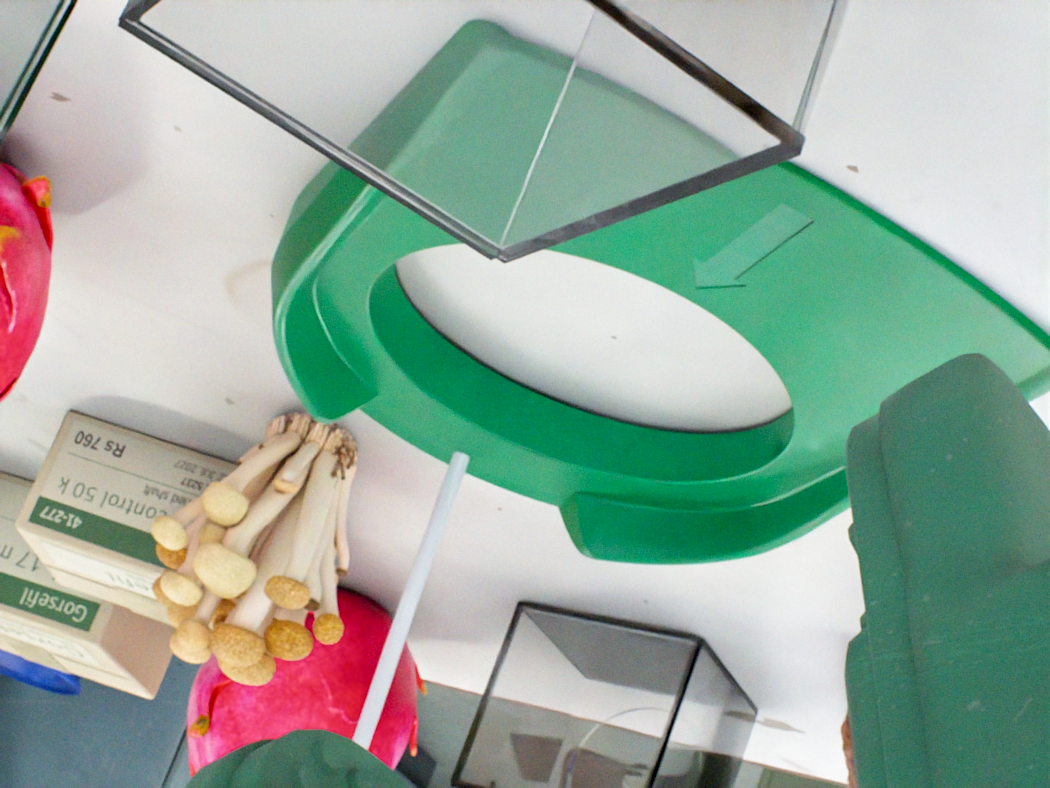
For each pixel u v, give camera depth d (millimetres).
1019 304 451
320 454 666
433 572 788
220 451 745
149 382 704
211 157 527
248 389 675
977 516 126
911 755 116
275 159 516
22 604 847
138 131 528
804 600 673
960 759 112
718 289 478
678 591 709
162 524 621
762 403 547
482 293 545
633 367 555
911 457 133
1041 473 135
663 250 471
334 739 171
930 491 129
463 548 748
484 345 576
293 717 800
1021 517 127
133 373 701
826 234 447
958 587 121
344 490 679
